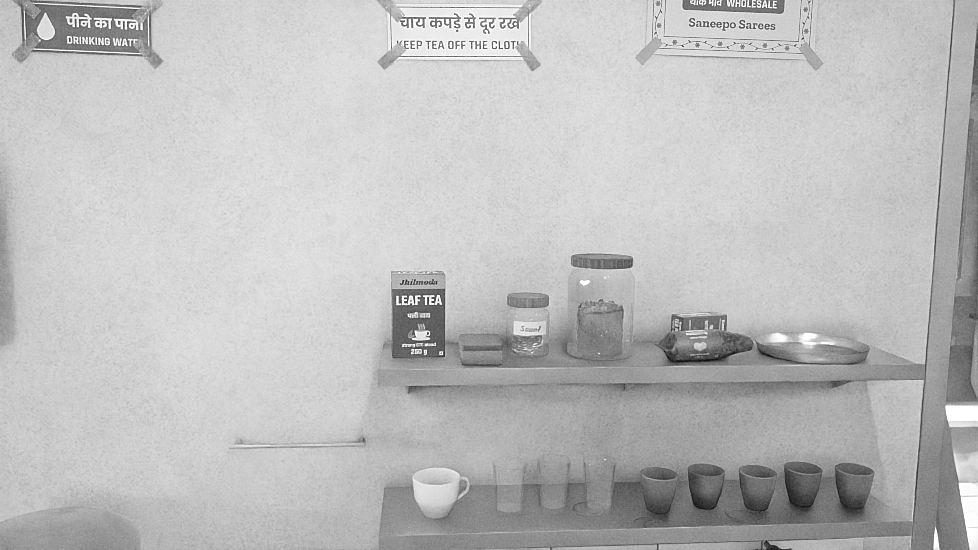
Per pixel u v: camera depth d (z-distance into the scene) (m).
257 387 1.373
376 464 1.408
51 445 1.355
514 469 1.431
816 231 1.425
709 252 1.413
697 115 1.381
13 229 1.307
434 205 1.361
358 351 1.381
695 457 1.458
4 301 1.320
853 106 1.403
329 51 1.315
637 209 1.392
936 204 1.439
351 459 1.403
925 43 1.401
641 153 1.381
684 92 1.374
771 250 1.423
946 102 1.420
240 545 1.405
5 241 1.308
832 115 1.402
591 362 1.259
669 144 1.383
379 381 1.185
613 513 1.313
